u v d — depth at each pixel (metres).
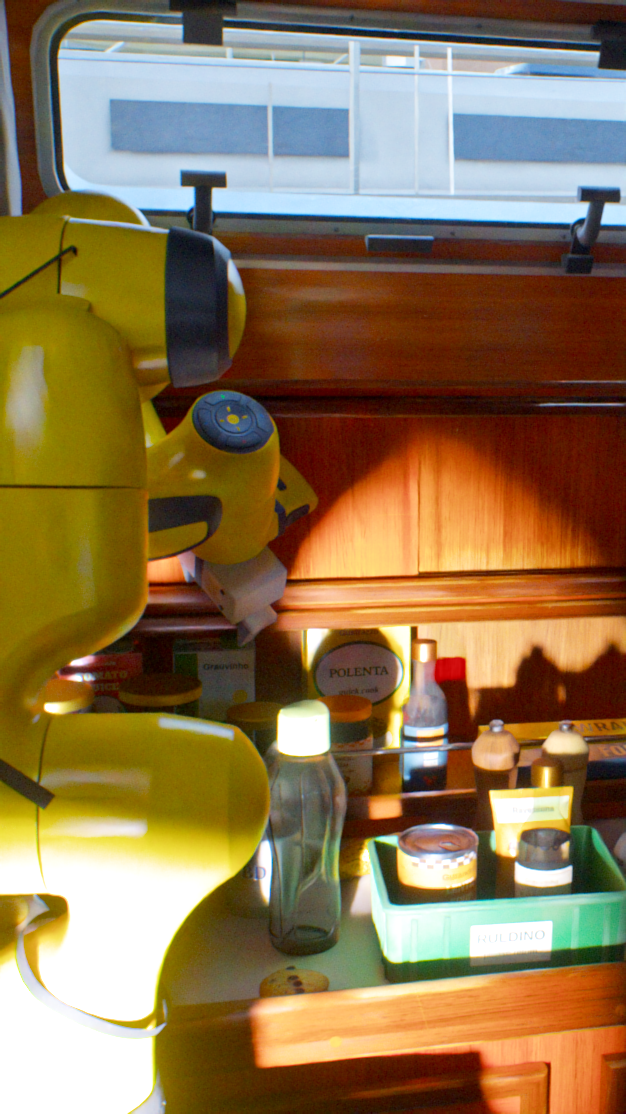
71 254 1.052
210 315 1.072
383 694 2.059
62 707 1.792
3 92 1.313
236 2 1.367
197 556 1.565
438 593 1.824
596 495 1.894
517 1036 1.493
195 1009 1.405
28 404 0.970
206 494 1.452
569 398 1.817
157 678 1.890
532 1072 1.509
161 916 1.015
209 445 1.424
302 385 1.655
